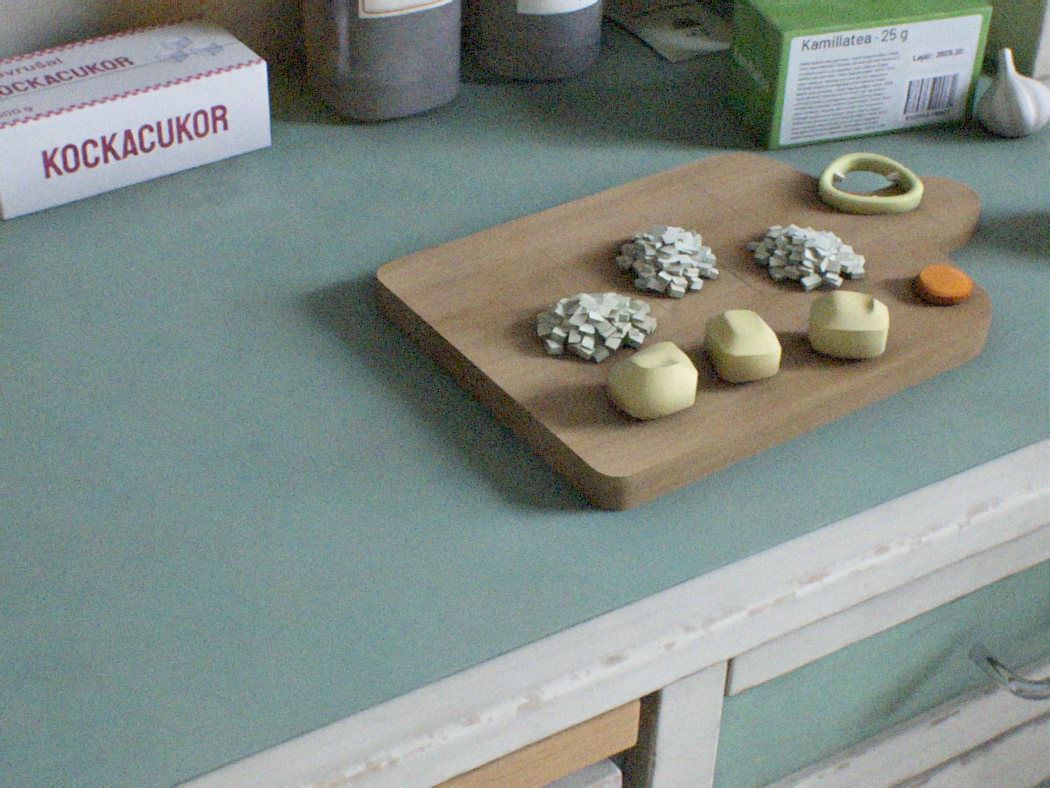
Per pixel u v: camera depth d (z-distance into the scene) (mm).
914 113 1006
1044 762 925
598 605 691
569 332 796
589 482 737
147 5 1004
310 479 748
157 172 944
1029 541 804
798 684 780
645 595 697
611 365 789
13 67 934
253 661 662
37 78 925
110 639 669
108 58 946
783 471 761
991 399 808
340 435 773
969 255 907
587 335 794
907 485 756
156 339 827
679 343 805
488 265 853
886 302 837
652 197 910
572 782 728
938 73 995
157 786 613
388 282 839
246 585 695
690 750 749
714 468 758
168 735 632
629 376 747
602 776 731
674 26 1105
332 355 821
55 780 614
